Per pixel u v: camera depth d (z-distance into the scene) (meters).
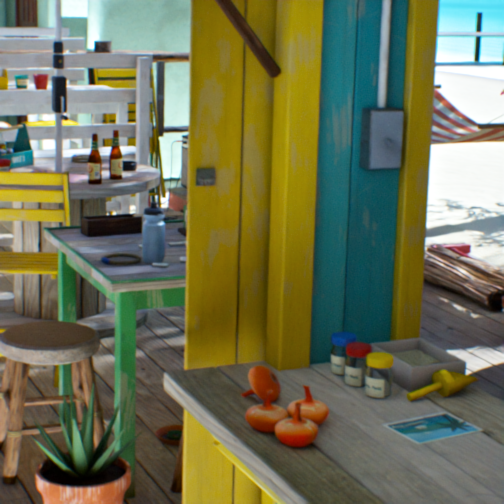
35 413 4.840
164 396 5.071
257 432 2.185
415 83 2.533
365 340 2.638
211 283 2.544
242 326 2.592
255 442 2.139
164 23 9.748
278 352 2.519
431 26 2.520
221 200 2.513
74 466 3.679
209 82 2.450
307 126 2.432
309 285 2.509
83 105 7.492
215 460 2.634
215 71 2.450
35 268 5.236
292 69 2.394
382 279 2.624
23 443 4.536
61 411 4.711
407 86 2.540
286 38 2.394
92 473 3.683
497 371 5.515
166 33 9.772
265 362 2.571
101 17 9.536
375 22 2.490
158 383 5.225
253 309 2.593
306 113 2.426
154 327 6.024
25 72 8.241
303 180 2.454
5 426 4.455
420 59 2.526
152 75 8.652
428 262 6.986
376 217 2.586
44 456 4.423
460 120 7.456
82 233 4.556
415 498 1.932
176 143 9.998
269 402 2.187
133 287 3.902
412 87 2.532
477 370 5.521
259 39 2.471
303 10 2.377
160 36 9.757
